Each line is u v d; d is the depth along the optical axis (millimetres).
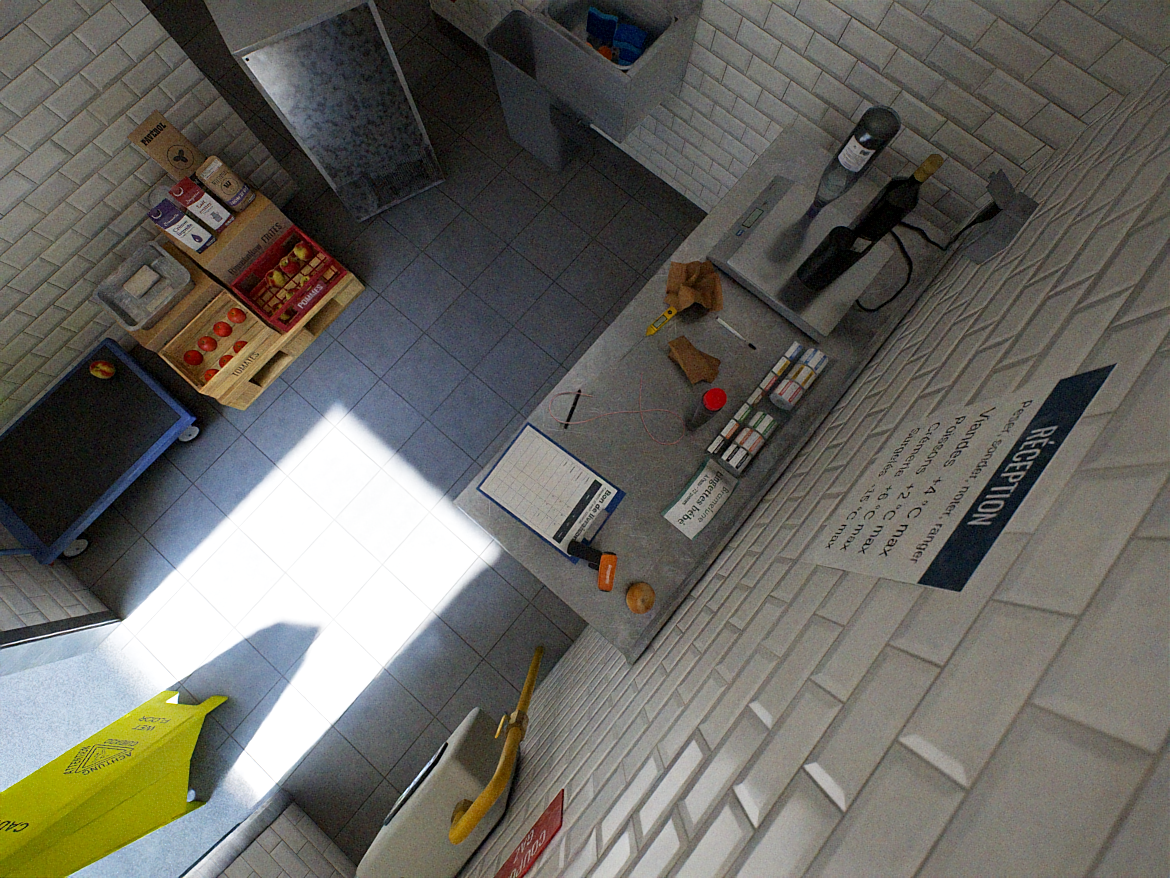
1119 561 339
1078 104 1073
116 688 1929
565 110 1989
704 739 628
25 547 1834
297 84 1603
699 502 1154
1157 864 225
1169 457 362
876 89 1323
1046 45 1034
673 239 2270
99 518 2045
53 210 1633
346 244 2265
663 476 1216
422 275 2238
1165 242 550
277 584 1999
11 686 1930
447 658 1949
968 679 373
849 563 629
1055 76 1063
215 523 2042
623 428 1238
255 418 2120
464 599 1989
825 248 1123
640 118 1643
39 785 1408
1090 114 1073
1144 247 577
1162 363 431
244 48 1442
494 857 975
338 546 2026
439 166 2208
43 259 1701
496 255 2255
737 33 1459
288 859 1663
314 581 2001
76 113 1520
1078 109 1079
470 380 2151
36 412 1922
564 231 2277
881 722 413
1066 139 1134
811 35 1327
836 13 1247
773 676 597
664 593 1168
